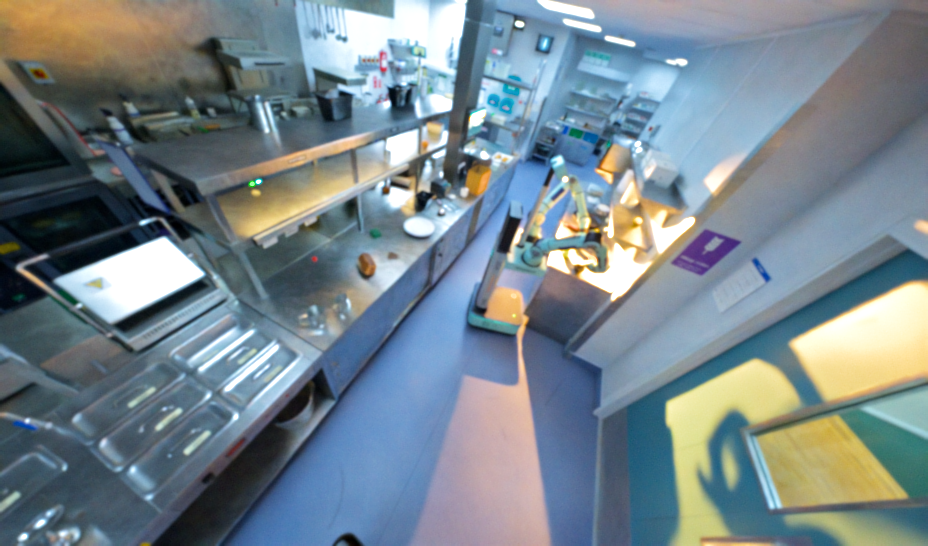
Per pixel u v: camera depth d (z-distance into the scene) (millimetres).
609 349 2369
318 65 3999
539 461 1987
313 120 1724
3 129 1780
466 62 2268
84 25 2155
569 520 1769
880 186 1032
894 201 969
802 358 1088
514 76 5542
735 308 1416
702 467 1279
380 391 2141
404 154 2412
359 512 1616
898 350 848
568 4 2467
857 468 1296
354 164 1769
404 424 2002
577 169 7101
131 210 2239
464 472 1855
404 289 2287
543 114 6117
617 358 2364
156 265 1227
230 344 1332
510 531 1677
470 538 1622
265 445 1627
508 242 2054
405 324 2639
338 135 1619
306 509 1584
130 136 2563
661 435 1603
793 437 1387
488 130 5812
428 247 2179
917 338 822
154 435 1037
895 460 1824
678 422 1528
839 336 1006
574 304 2433
